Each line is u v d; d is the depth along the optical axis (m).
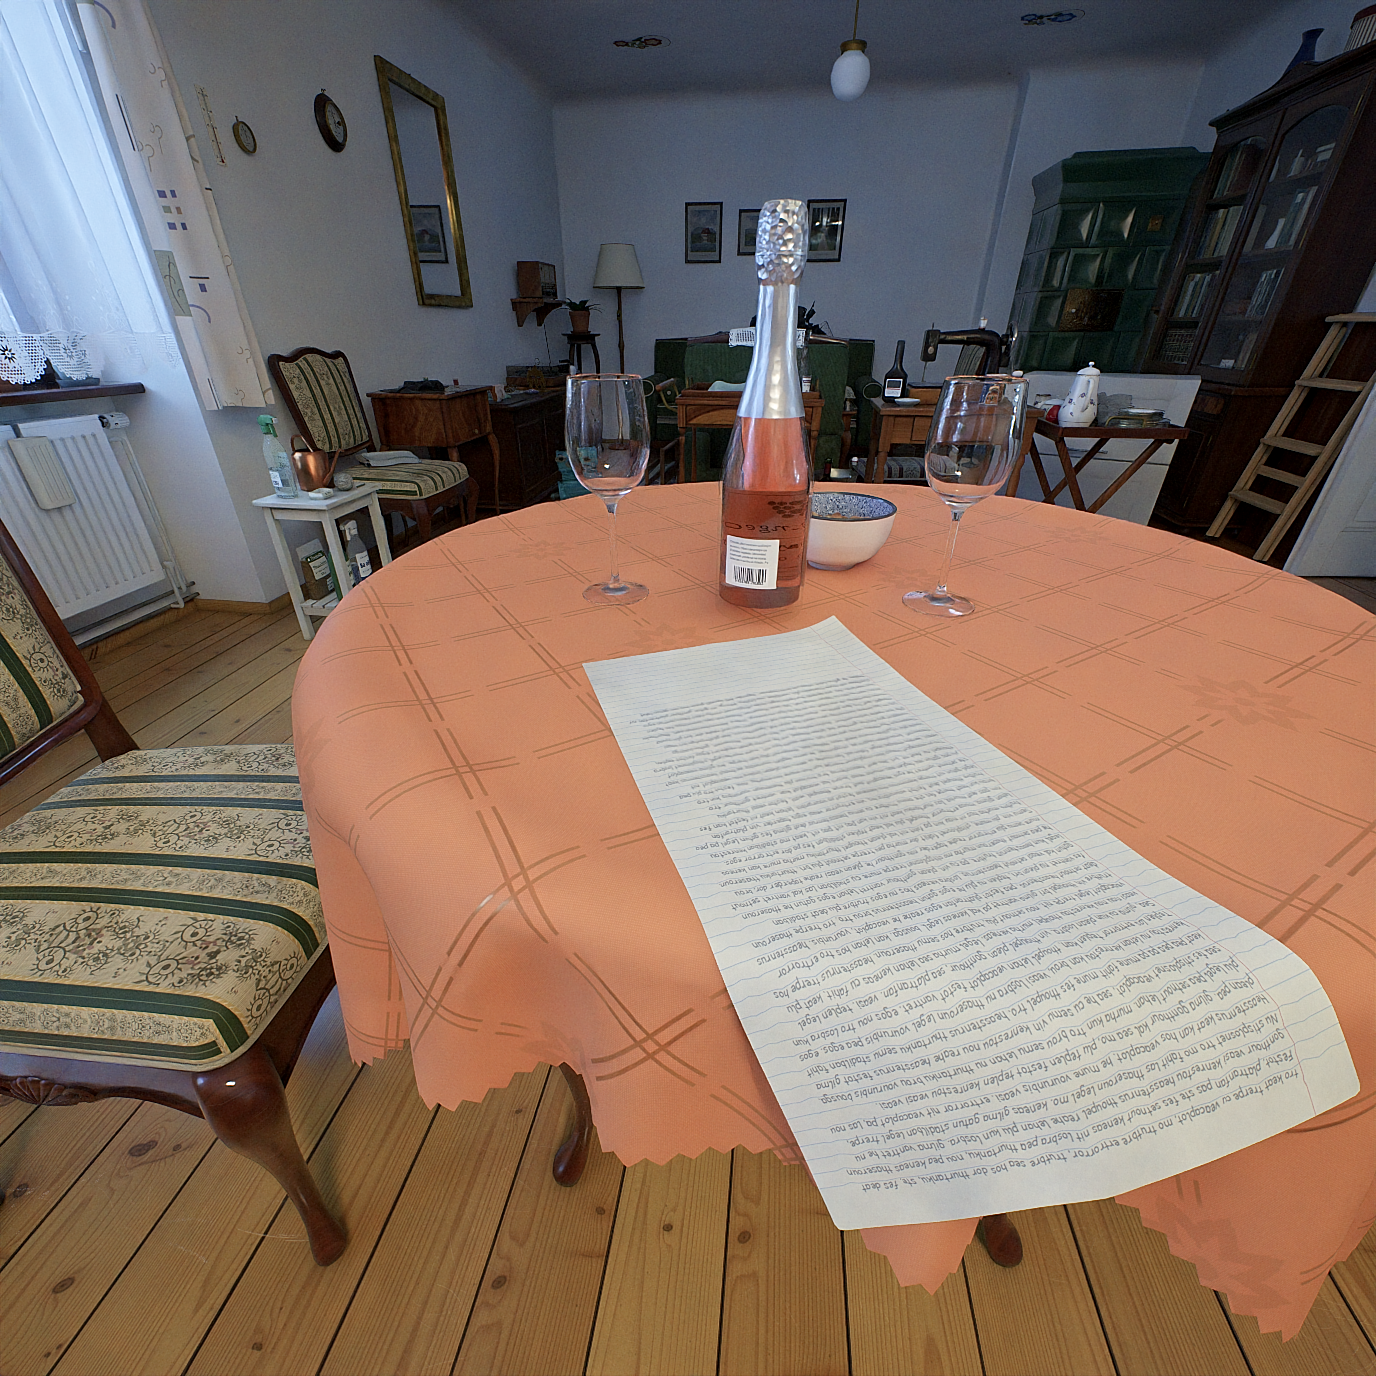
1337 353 3.039
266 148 2.407
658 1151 0.340
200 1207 0.857
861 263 5.213
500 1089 0.982
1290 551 3.066
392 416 3.016
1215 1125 0.268
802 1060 0.285
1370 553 2.875
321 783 0.420
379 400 2.989
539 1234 0.829
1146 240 4.268
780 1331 0.752
